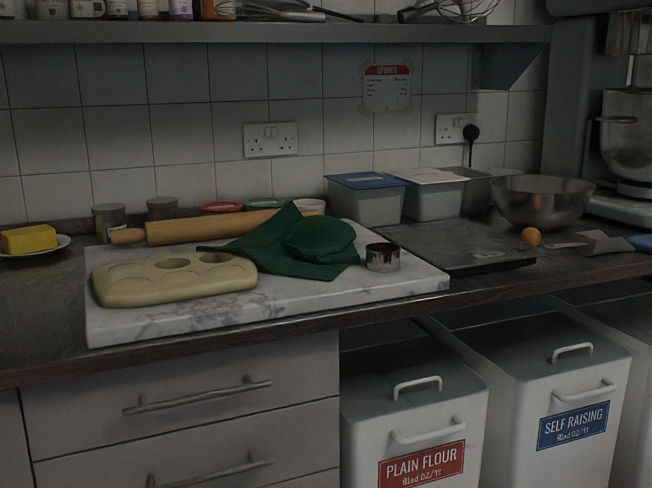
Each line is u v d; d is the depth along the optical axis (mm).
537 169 1920
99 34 1118
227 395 943
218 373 968
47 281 1137
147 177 1489
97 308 928
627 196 1544
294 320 949
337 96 1613
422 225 1374
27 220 1415
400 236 1290
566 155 1684
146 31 1145
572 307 1629
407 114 1702
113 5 1141
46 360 830
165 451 971
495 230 1436
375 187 1431
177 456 981
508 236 1278
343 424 1145
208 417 983
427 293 1047
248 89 1522
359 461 1156
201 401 970
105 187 1459
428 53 1676
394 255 1066
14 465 887
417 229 1342
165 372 935
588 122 1622
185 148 1504
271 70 1531
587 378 1326
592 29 1561
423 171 1622
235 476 1031
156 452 965
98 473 938
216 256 1124
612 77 1623
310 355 1022
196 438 985
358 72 1616
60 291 1085
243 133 1539
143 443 953
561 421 1333
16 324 948
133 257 1174
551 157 1740
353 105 1636
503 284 1088
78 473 926
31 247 1287
